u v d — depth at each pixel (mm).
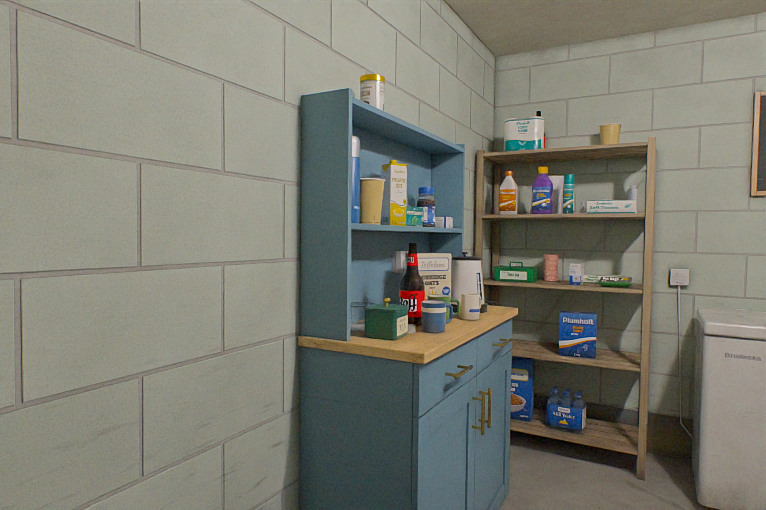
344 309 1422
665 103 2708
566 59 2947
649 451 2795
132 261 1020
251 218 1314
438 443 1466
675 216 2700
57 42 883
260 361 1359
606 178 2860
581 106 2915
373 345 1375
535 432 2718
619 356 2705
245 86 1281
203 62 1163
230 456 1273
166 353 1098
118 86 984
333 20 1611
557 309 3012
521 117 3084
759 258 2526
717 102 2594
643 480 2466
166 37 1075
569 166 2956
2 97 811
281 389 1443
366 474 1401
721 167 2595
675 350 2717
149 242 1053
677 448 2726
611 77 2833
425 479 1369
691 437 2669
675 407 2725
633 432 2720
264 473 1387
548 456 2726
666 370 2741
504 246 3158
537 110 3036
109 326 981
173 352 1113
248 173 1300
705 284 2642
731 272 2585
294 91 1452
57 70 884
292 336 1480
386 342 1415
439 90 2391
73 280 919
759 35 2501
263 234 1355
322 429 1472
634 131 2786
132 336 1025
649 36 2736
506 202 2826
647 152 2418
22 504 855
